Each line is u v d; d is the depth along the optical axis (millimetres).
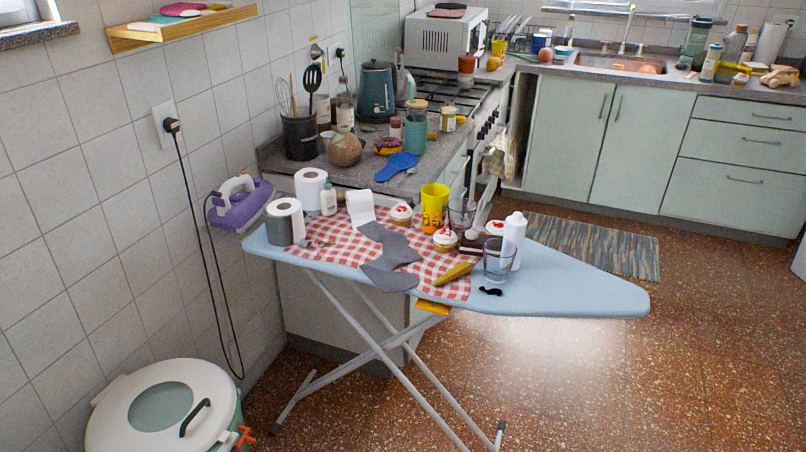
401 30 2763
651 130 2817
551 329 2361
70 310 1195
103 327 1296
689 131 2749
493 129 2558
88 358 1272
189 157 1457
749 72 2624
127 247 1315
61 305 1170
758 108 2578
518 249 1287
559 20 3234
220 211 1438
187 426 1179
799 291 2618
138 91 1247
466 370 2147
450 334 2325
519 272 1321
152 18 1198
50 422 1207
